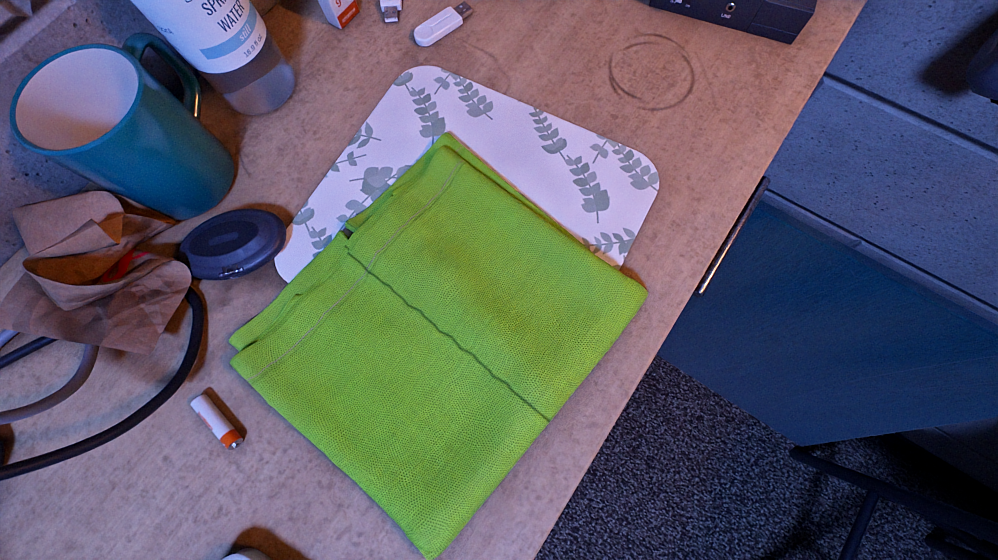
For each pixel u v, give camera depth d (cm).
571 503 110.1
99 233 27.2
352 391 28.7
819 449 111.4
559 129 34.7
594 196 32.8
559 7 38.7
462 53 37.6
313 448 28.6
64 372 30.8
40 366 31.0
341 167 34.5
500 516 27.0
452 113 35.5
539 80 36.5
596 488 110.9
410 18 39.0
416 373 28.8
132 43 28.5
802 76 35.5
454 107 35.7
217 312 31.7
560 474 27.6
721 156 33.7
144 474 28.6
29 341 31.6
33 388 30.6
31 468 22.0
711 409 115.3
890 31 41.3
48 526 27.9
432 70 36.9
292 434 29.0
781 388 97.8
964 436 89.3
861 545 104.8
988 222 50.6
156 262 29.4
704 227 32.0
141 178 28.2
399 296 30.0
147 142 26.9
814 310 75.8
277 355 29.4
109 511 28.0
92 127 30.4
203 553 27.1
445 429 27.8
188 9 27.1
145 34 29.2
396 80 36.7
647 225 32.3
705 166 33.5
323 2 36.8
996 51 33.1
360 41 38.5
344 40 38.6
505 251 30.9
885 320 69.0
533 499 27.2
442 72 36.8
